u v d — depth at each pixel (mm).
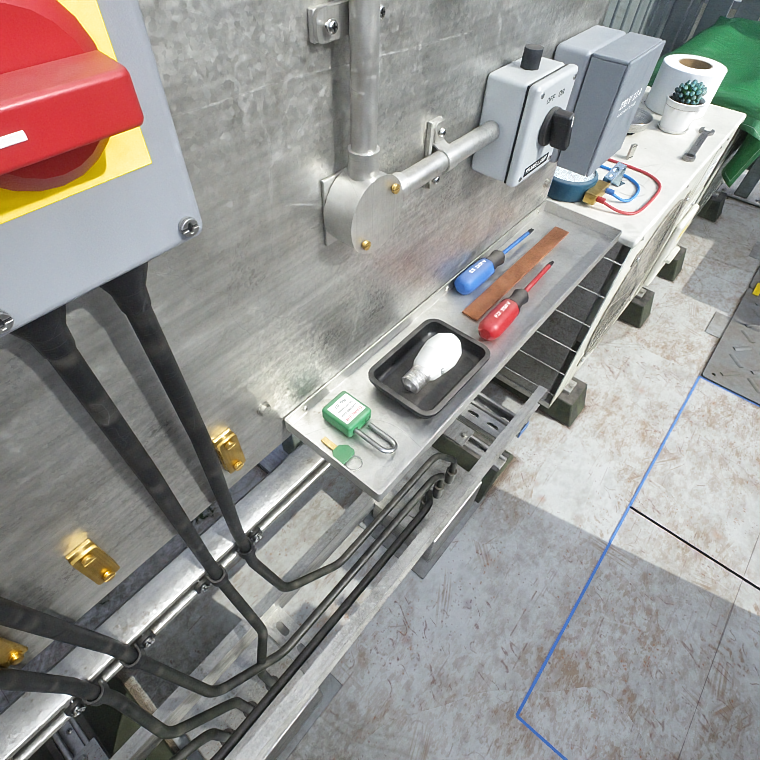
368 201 377
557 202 987
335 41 316
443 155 449
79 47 133
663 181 1055
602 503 1272
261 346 424
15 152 118
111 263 185
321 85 326
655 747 946
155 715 685
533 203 784
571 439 1397
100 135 130
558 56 561
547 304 678
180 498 450
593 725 966
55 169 144
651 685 1013
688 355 1626
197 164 285
